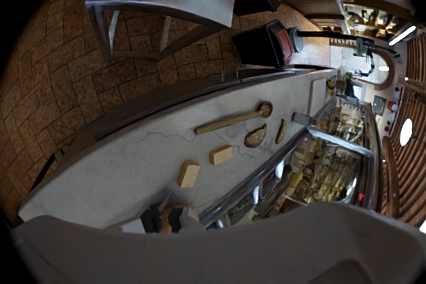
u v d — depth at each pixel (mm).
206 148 268
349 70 4924
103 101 679
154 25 675
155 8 192
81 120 604
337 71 984
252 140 340
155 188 221
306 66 1690
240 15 1004
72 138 584
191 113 219
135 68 744
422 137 826
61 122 492
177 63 926
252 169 418
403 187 1266
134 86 791
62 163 231
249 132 338
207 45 1010
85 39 405
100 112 688
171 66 907
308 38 2121
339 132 4432
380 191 232
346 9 1091
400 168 1614
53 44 229
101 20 162
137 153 181
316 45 2503
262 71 845
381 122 2964
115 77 676
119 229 57
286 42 910
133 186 191
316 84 539
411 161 1177
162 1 178
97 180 146
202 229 63
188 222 71
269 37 844
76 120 576
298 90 453
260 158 426
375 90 2744
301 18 1732
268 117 374
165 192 225
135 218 74
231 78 647
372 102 3024
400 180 1493
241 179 397
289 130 509
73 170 116
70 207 115
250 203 581
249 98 296
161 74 885
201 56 1024
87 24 354
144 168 196
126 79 734
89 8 93
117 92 726
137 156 183
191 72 1032
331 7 970
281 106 403
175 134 214
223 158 288
